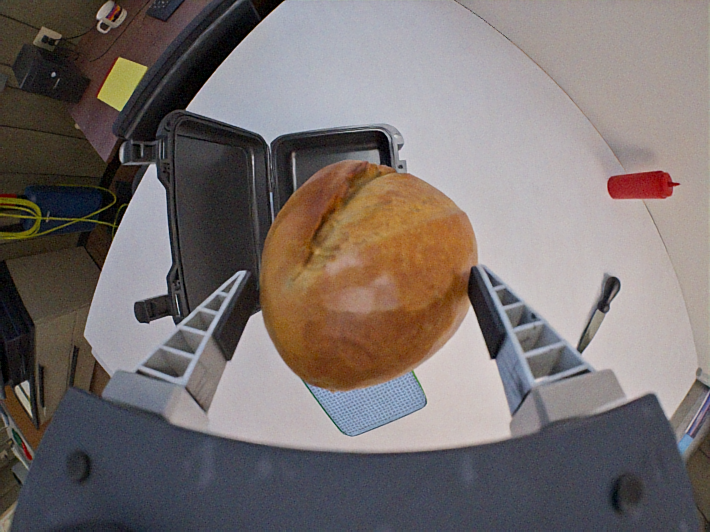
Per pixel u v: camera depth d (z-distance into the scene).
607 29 0.226
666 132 0.269
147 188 0.545
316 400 0.581
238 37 0.514
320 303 0.084
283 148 0.471
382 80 0.483
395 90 0.485
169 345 0.076
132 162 0.243
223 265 0.390
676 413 0.552
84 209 1.026
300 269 0.090
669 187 0.295
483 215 0.508
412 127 0.494
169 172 0.267
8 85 0.365
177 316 0.290
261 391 0.593
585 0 0.212
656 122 0.279
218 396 0.606
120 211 1.316
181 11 0.546
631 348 0.518
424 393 0.564
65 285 1.122
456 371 0.555
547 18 0.313
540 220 0.499
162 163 0.256
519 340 0.072
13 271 0.804
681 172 0.288
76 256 1.333
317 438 0.602
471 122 0.483
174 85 0.480
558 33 0.325
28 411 0.927
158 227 0.556
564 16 0.278
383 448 0.596
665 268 0.479
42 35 0.365
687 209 0.322
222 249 0.389
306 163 0.513
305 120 0.505
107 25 0.554
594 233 0.491
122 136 0.481
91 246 1.469
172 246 0.278
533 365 0.064
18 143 0.586
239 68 0.495
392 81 0.482
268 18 0.472
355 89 0.490
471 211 0.508
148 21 0.553
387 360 0.084
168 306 0.289
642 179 0.353
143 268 0.573
